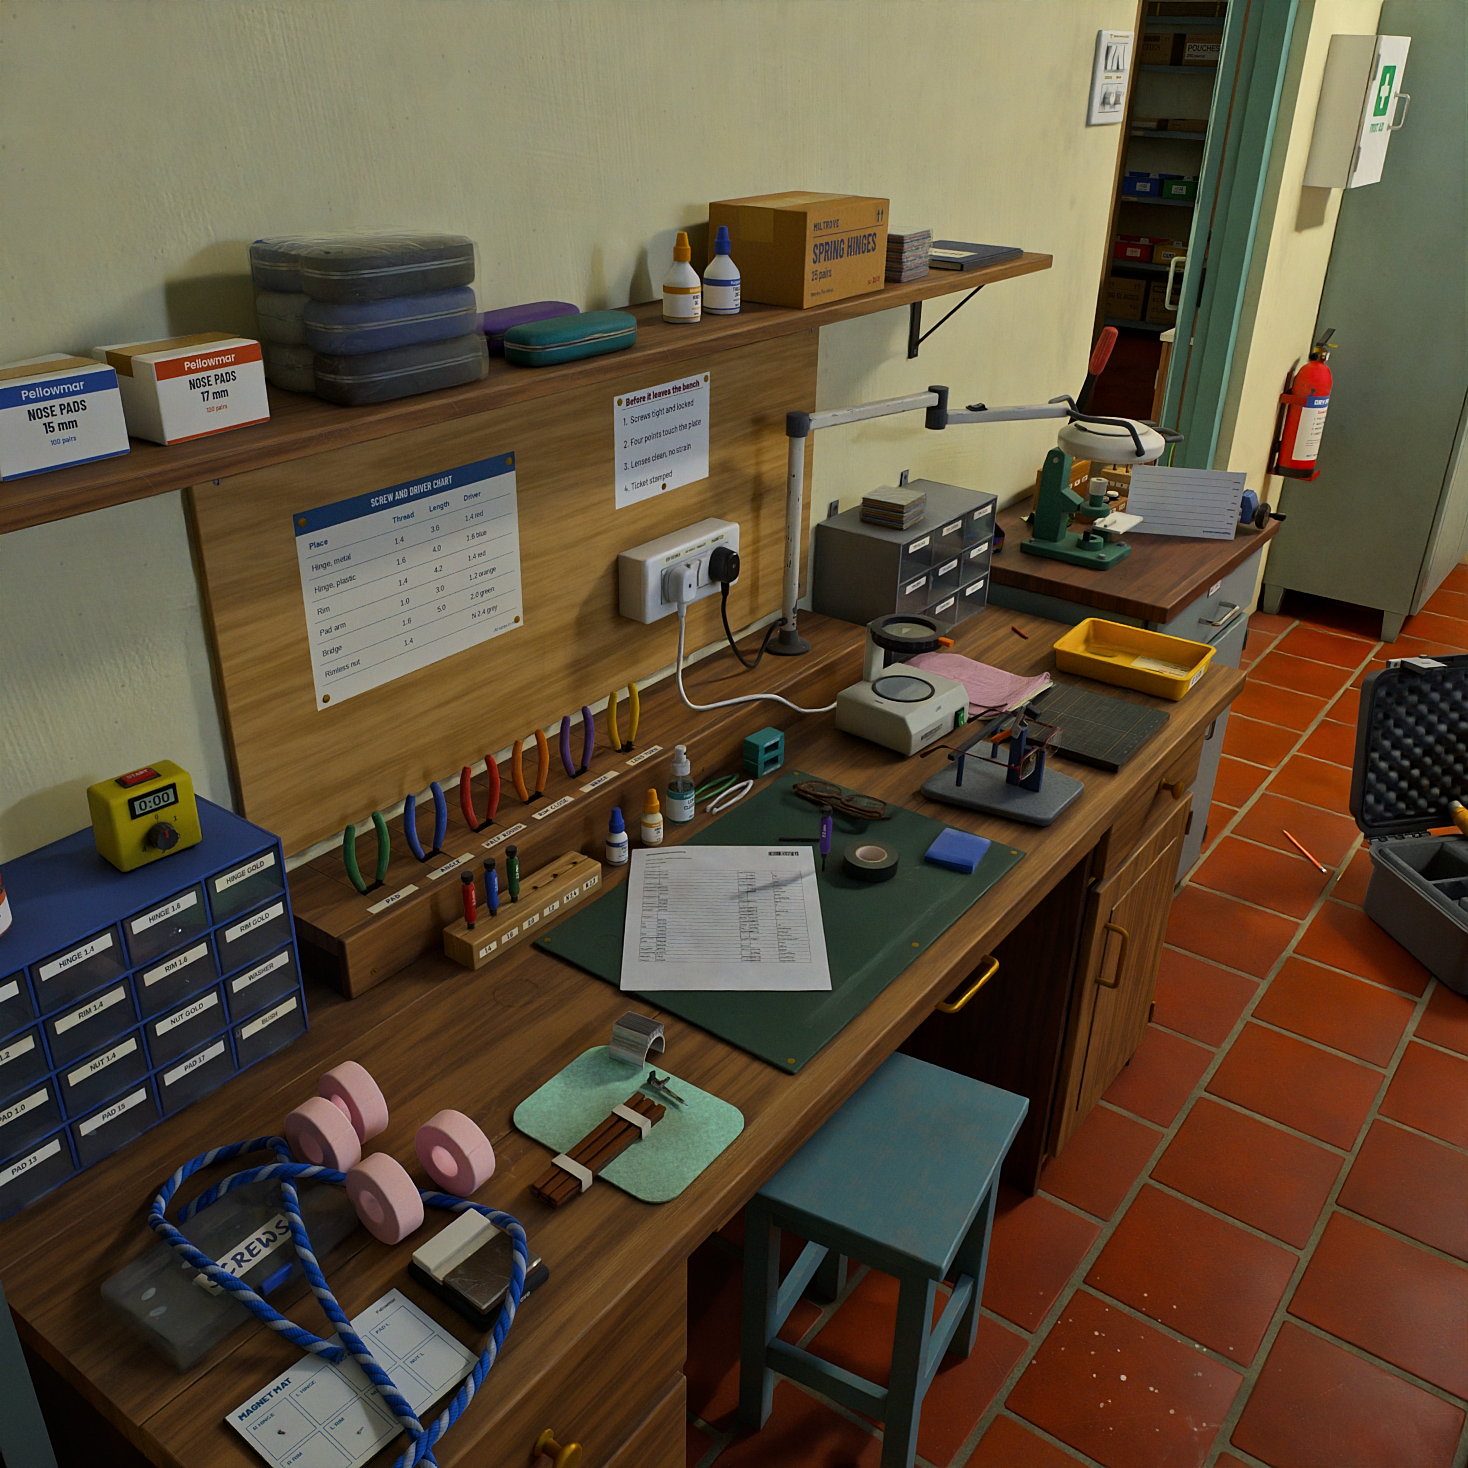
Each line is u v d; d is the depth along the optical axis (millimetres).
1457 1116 2423
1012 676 2087
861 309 1707
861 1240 1578
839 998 1393
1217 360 3702
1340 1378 1940
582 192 1526
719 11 1622
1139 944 2227
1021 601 2389
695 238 1705
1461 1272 2114
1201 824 2936
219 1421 962
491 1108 1247
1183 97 8453
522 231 1471
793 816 1716
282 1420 960
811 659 1984
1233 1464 1819
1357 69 3486
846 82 1868
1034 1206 2214
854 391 2114
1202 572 2384
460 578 1523
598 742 1738
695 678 1917
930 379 2299
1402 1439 1857
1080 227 2607
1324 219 3918
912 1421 1692
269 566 1313
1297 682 4068
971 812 1745
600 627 1750
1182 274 8828
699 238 1711
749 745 1799
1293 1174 2290
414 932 1426
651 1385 1235
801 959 1448
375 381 1167
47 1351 1028
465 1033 1340
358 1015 1360
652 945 1464
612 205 1570
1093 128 2530
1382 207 3939
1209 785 2893
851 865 1586
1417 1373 1950
